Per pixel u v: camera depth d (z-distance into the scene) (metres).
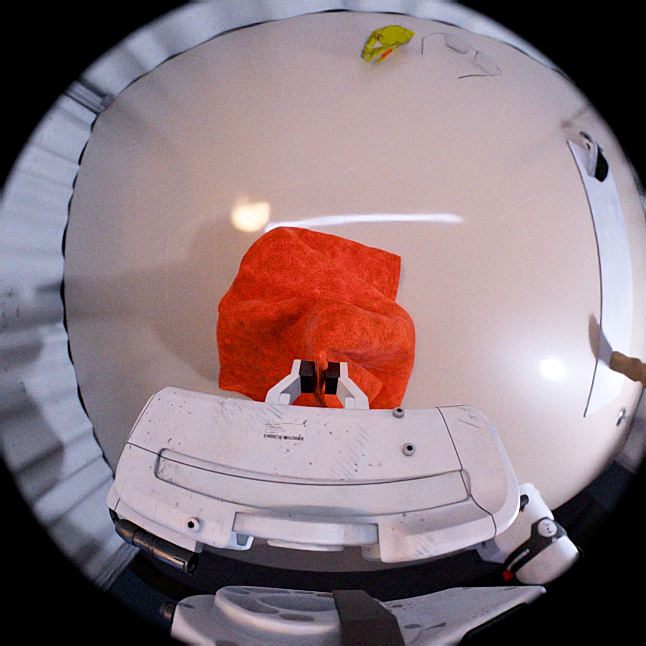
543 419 0.218
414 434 0.089
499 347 0.215
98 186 0.232
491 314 0.212
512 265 0.202
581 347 0.199
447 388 0.225
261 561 0.302
